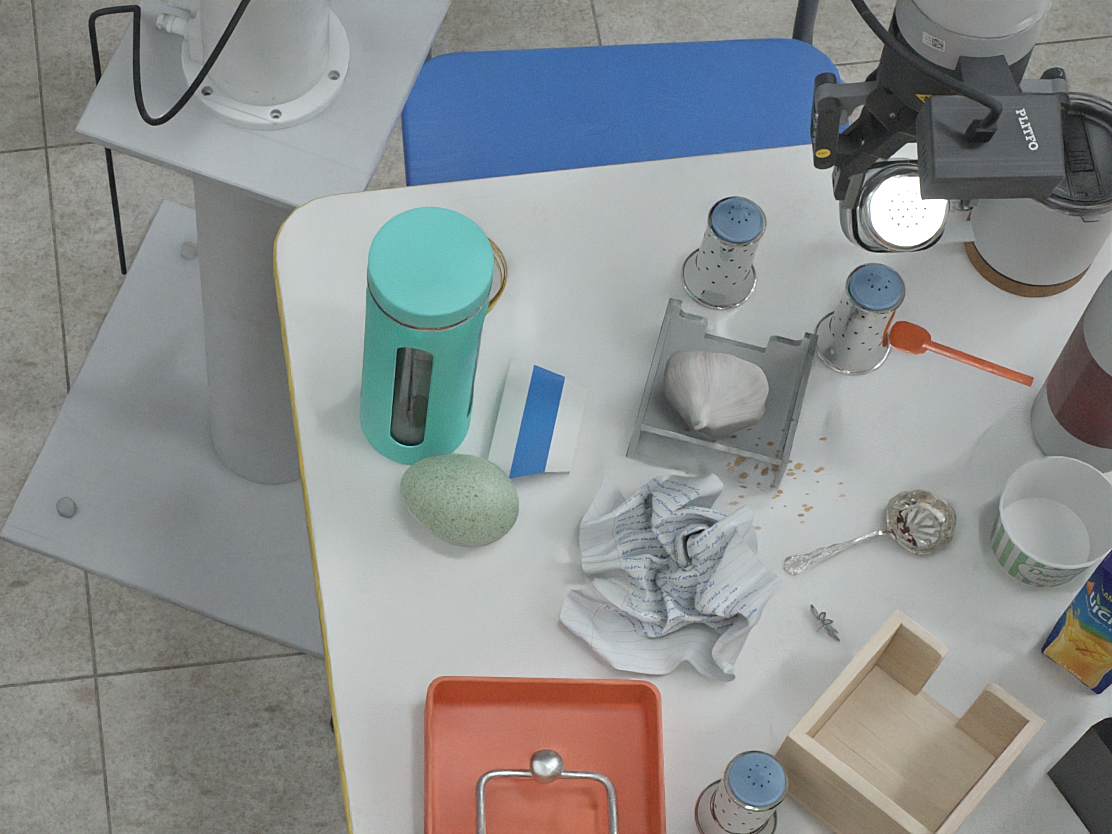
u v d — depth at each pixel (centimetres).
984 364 165.5
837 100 135.7
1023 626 158.6
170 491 243.6
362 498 162.9
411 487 158.6
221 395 230.0
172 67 185.7
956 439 163.8
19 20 266.7
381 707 157.2
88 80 263.6
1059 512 161.0
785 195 171.2
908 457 163.3
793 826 153.7
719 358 160.2
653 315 167.7
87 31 266.0
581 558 160.9
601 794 154.2
